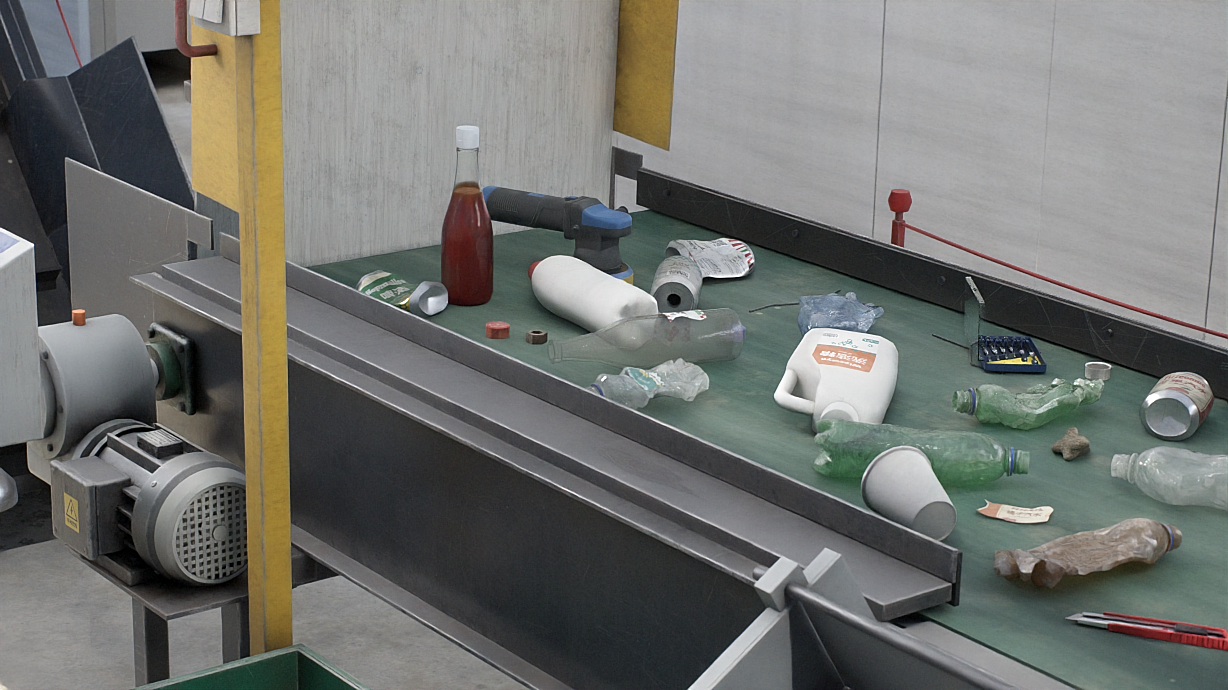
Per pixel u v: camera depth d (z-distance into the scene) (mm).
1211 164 4806
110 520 3125
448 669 4259
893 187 5529
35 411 2823
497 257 3601
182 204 5180
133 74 5263
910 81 5431
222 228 3546
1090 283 5107
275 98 2833
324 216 3647
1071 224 5122
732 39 5888
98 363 3267
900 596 2346
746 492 2606
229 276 3365
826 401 2847
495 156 3806
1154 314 3384
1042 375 3113
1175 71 4839
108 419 3280
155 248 3605
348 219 3674
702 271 3470
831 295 3443
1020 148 5202
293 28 3519
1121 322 3137
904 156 5485
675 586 2583
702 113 6023
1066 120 5086
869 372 2929
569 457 2700
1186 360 3063
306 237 3638
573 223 3446
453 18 3682
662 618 2611
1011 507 2658
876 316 3350
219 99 3395
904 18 5414
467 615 2923
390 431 2995
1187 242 4886
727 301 3405
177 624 4419
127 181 5240
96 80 5299
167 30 8892
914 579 2387
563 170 3897
